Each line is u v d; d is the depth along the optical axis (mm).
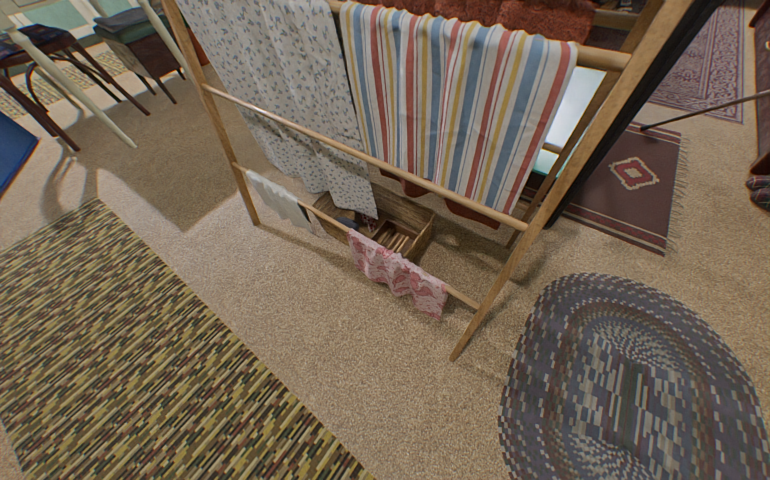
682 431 715
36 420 811
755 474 661
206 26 634
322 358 871
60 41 1347
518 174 438
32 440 783
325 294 996
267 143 932
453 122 421
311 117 642
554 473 681
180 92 1936
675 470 673
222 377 851
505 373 818
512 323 900
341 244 1117
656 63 583
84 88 2046
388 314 940
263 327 938
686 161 1278
